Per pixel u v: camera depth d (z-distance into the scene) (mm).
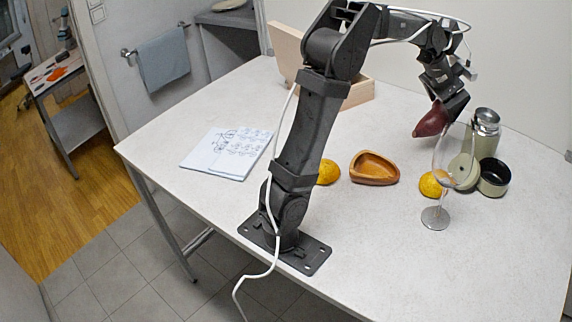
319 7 1093
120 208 1953
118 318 1368
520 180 695
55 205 2031
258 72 1256
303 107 528
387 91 1063
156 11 1572
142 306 1425
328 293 572
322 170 766
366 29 456
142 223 1843
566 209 585
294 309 1374
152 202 1163
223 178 834
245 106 1077
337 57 453
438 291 534
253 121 1006
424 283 553
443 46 600
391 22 488
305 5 1125
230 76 1260
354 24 439
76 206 2003
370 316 524
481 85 859
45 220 1921
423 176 721
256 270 1551
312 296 1414
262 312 1378
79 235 1801
